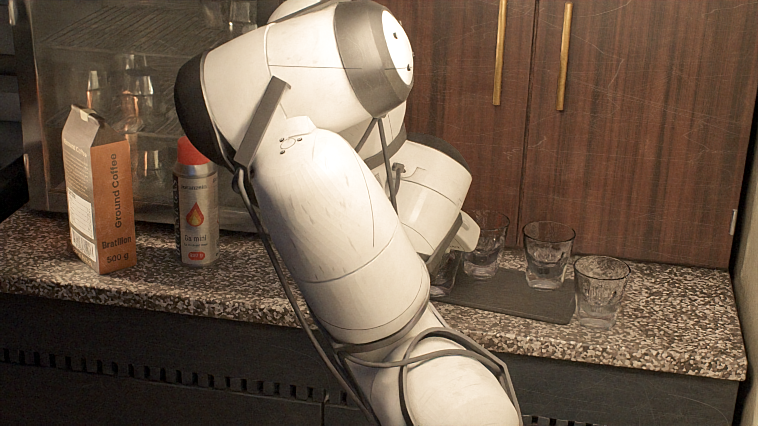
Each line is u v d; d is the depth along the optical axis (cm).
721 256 178.2
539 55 171.8
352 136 116.7
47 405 183.6
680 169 174.2
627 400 162.9
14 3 178.8
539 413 166.5
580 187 178.4
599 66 170.6
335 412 173.3
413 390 105.6
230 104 99.3
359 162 98.4
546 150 177.2
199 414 178.4
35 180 190.3
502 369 110.2
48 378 181.5
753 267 168.5
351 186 96.4
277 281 173.9
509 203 181.8
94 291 171.3
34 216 194.2
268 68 98.2
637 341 159.6
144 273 175.3
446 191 134.7
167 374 176.9
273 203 96.1
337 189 95.6
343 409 172.8
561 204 180.1
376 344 104.8
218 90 99.7
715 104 169.4
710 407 160.8
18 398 184.3
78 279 172.9
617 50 169.2
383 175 121.9
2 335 180.2
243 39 100.9
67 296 172.6
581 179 177.9
